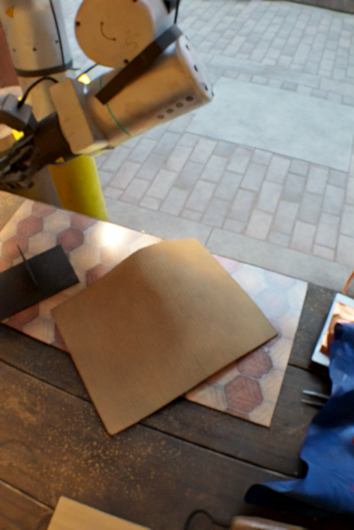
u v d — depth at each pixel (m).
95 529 0.415
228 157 2.094
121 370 0.532
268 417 0.502
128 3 0.398
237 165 2.052
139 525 0.422
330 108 2.376
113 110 0.478
